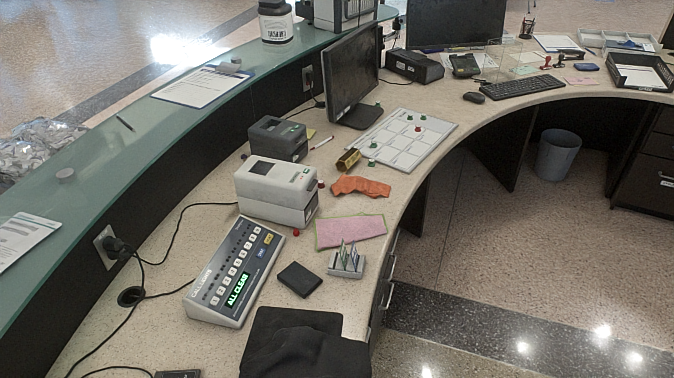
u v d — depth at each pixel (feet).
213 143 5.330
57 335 3.424
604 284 7.106
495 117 6.610
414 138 5.948
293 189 4.260
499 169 9.247
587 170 9.629
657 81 7.328
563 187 9.153
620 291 6.991
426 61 7.340
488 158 9.598
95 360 3.416
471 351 6.179
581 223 8.269
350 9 6.365
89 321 3.702
